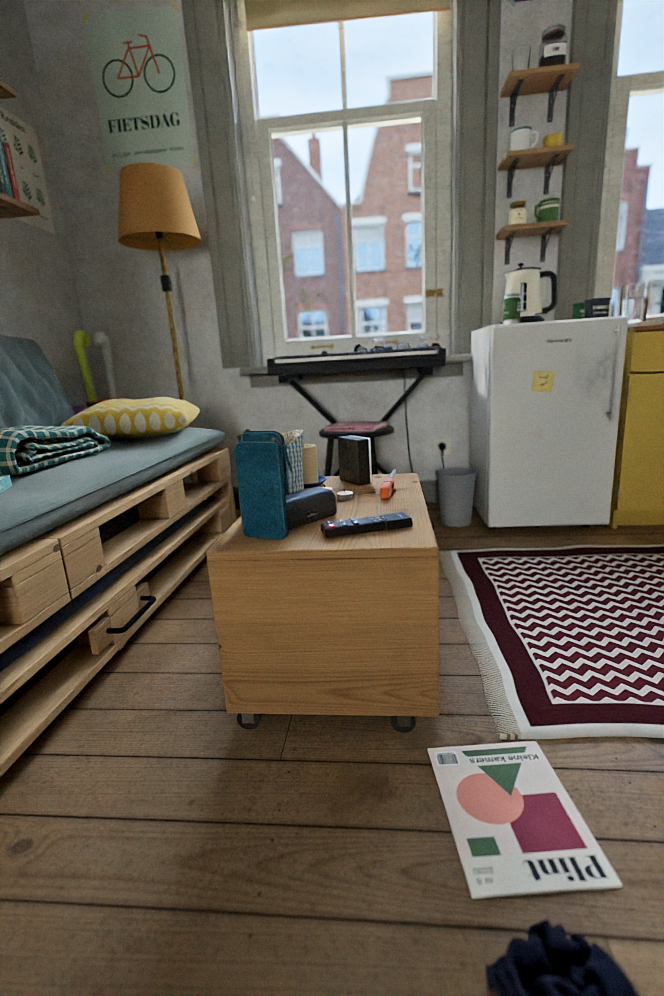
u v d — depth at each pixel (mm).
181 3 2159
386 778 919
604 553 1841
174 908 719
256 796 897
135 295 2526
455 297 2384
